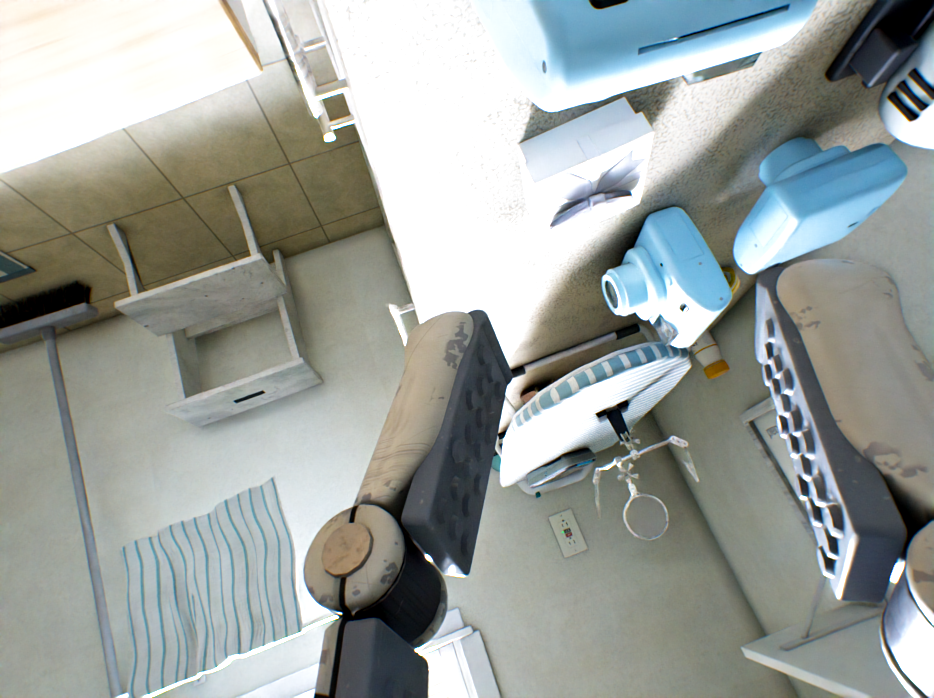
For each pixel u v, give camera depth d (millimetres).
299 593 1476
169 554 1160
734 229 670
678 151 470
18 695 1434
